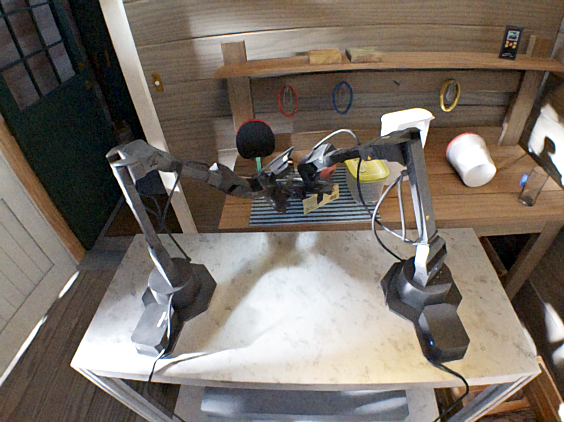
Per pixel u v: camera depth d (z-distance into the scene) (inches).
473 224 41.39
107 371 28.03
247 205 46.16
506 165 48.48
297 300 32.56
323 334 29.46
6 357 60.97
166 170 24.28
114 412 54.94
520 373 24.44
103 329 31.22
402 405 44.76
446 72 46.22
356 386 26.36
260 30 45.03
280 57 47.66
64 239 80.26
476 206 42.20
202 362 28.14
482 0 40.38
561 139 44.71
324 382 26.05
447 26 43.38
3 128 60.64
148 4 42.23
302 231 42.87
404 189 46.22
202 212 70.04
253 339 29.61
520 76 45.74
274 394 47.82
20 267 65.57
